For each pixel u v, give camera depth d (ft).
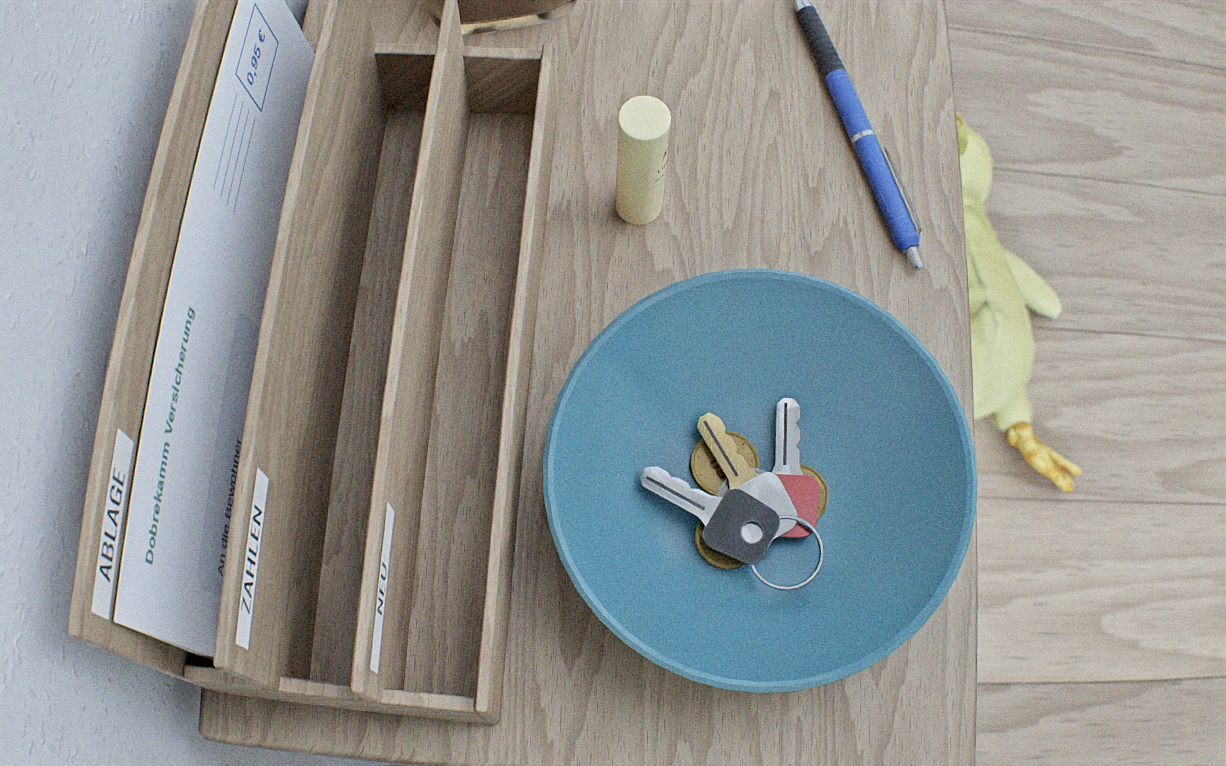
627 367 1.436
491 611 1.268
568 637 1.440
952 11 4.848
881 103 1.674
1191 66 4.819
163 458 1.149
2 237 0.939
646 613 1.351
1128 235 4.547
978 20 4.839
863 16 1.720
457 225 1.573
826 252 1.600
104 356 1.191
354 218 1.480
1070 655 4.039
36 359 1.027
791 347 1.477
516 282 1.384
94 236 1.143
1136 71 4.794
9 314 0.966
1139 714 3.972
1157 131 4.704
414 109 1.620
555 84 1.566
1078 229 4.547
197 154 1.207
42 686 1.040
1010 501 4.208
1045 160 4.638
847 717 1.416
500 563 1.290
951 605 1.459
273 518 1.210
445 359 1.516
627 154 1.446
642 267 1.588
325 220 1.338
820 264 1.595
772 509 1.439
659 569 1.430
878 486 1.458
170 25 1.286
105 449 1.030
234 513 1.107
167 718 1.398
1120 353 4.391
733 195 1.623
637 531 1.442
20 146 0.955
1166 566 4.140
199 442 1.225
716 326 1.463
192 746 1.490
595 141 1.644
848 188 1.630
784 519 1.442
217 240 1.252
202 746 1.532
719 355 1.483
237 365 1.312
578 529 1.362
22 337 0.995
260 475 1.151
